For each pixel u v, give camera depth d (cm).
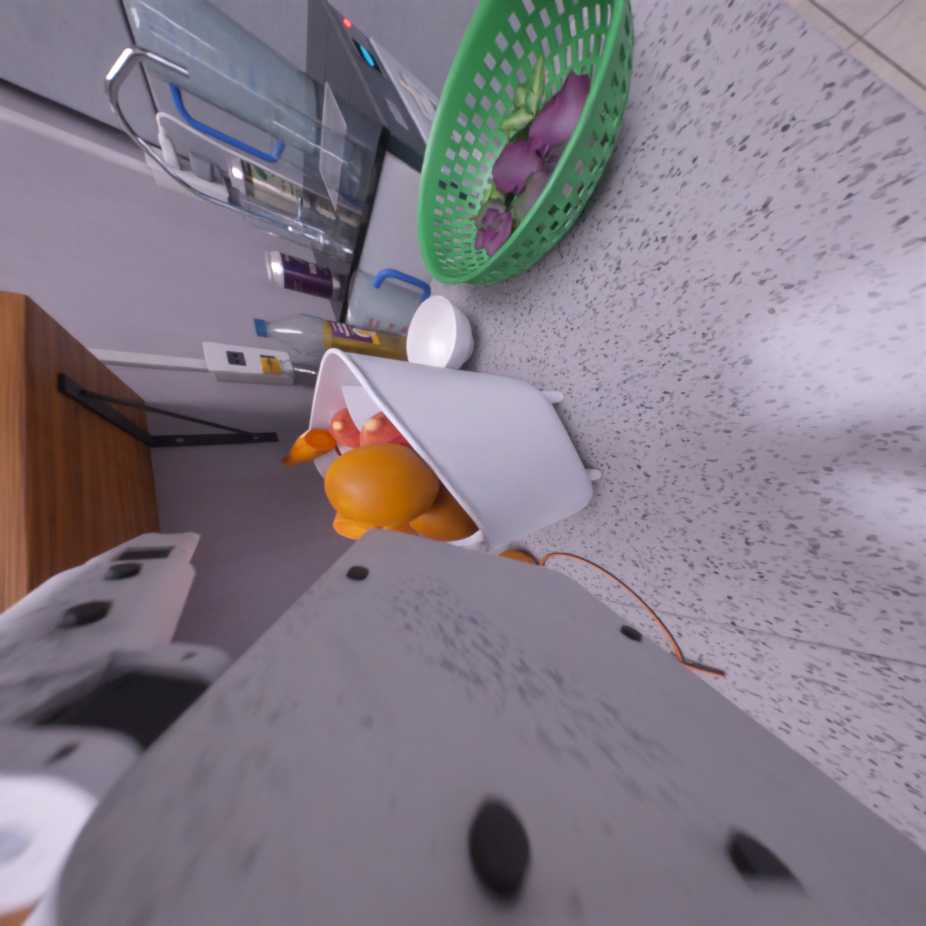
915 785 16.7
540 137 22.2
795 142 15.7
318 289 48.4
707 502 22.2
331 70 35.5
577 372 29.0
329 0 41.0
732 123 17.4
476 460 17.3
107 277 40.9
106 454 25.7
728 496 21.1
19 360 19.1
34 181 40.8
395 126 31.4
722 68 17.3
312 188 51.8
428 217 31.8
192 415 39.6
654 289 22.3
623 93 17.7
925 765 16.2
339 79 34.1
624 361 25.1
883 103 13.5
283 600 36.6
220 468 38.8
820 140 15.1
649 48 19.8
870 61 50.4
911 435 14.6
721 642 23.3
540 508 19.3
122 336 38.9
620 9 14.1
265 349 45.7
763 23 15.8
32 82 42.0
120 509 25.8
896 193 13.7
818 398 16.8
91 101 44.8
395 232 40.1
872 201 14.2
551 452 22.9
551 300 29.8
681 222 20.2
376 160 31.3
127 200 47.3
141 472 31.5
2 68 40.3
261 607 35.1
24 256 36.6
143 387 37.8
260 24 41.6
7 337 19.2
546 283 29.8
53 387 21.1
